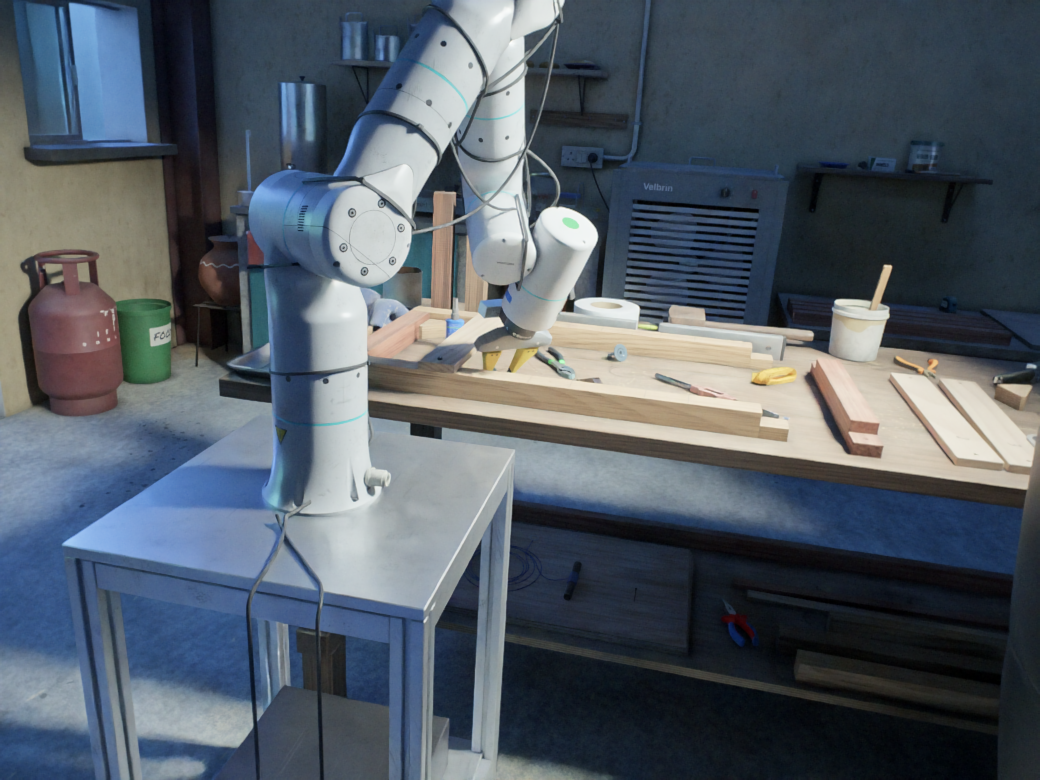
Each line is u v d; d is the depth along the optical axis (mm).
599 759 1641
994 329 2854
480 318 1745
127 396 3473
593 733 1710
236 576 907
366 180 904
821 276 3488
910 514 2785
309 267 950
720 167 3266
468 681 1847
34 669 1803
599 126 3509
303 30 3701
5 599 2045
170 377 3738
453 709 1757
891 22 3147
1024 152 3170
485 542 1310
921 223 3333
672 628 1655
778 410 1459
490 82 1132
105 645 988
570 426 1331
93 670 1007
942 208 3298
